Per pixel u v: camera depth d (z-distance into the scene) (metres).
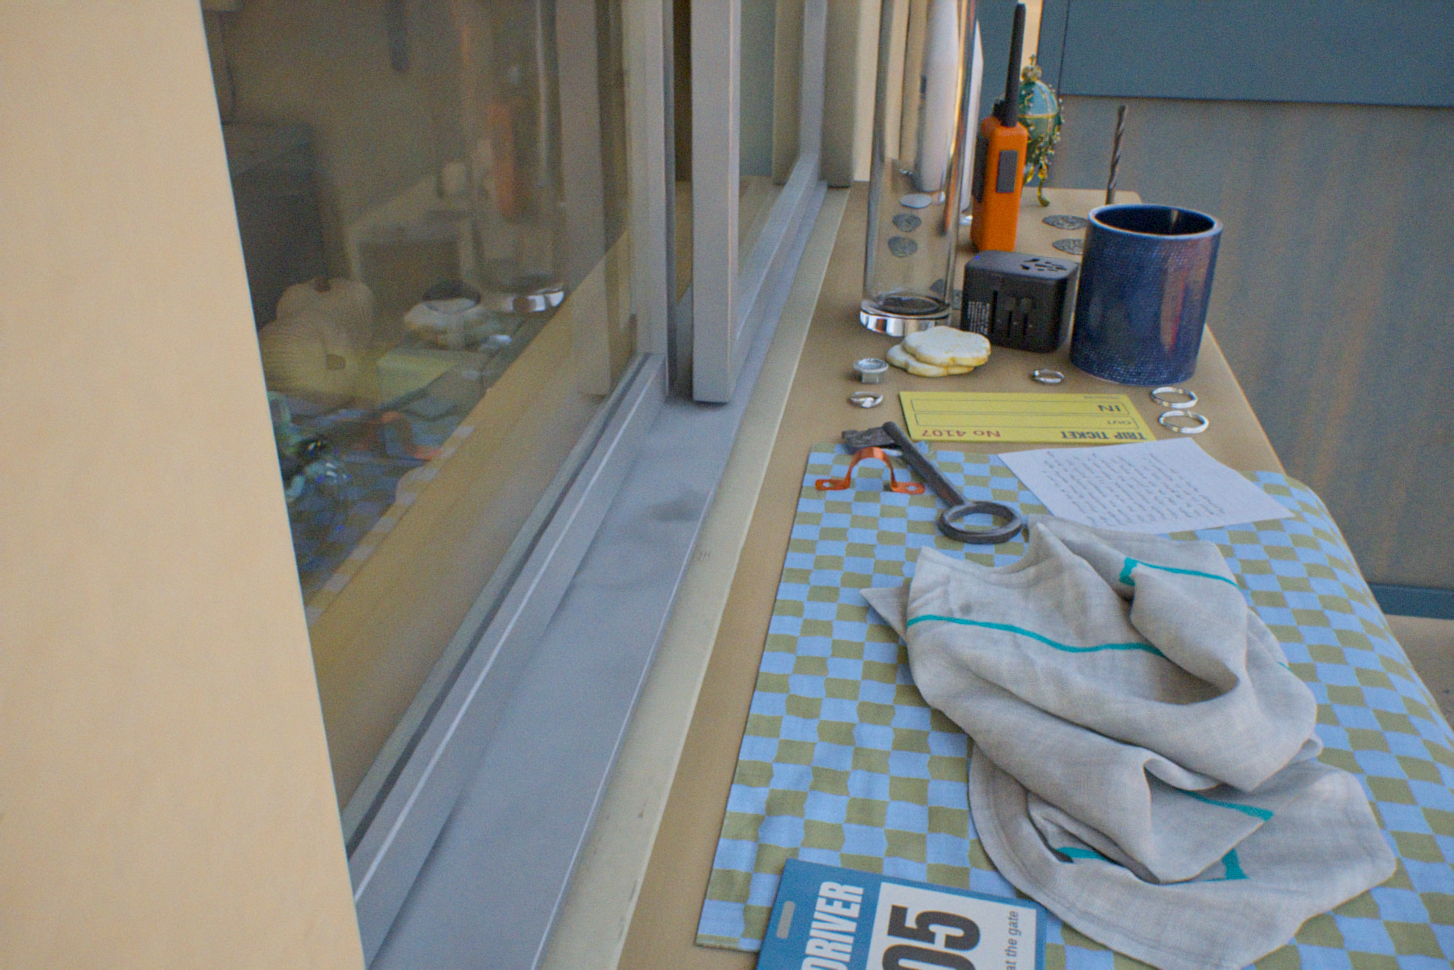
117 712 0.129
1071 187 2.150
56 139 0.113
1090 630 0.546
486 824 0.452
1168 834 0.449
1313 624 0.582
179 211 0.133
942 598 0.572
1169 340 0.830
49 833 0.120
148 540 0.132
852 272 1.071
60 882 0.122
